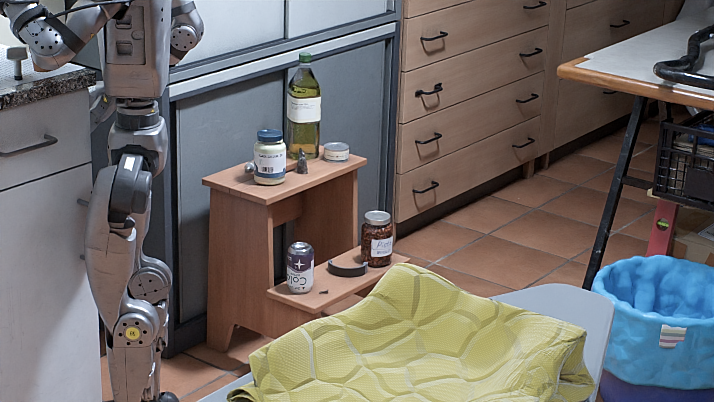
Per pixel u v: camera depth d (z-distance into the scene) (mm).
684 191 3197
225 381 3277
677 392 3083
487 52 4247
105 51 2585
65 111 2658
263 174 3206
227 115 3356
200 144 3301
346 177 3443
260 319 3293
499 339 1519
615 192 3444
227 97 3339
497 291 3826
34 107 2591
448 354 1527
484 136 4366
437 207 4324
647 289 3303
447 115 4147
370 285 3495
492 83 4322
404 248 4100
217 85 3263
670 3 5300
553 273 3959
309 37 3508
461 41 4104
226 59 3266
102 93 2920
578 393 1463
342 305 3705
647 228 4322
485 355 1511
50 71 2657
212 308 3394
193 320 3443
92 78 2668
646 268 3303
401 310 1566
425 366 1504
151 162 2695
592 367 1556
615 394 3170
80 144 2713
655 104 5542
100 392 2947
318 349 1494
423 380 1474
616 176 3447
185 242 3348
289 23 3433
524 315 1522
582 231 4279
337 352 1505
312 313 3143
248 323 3325
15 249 2643
